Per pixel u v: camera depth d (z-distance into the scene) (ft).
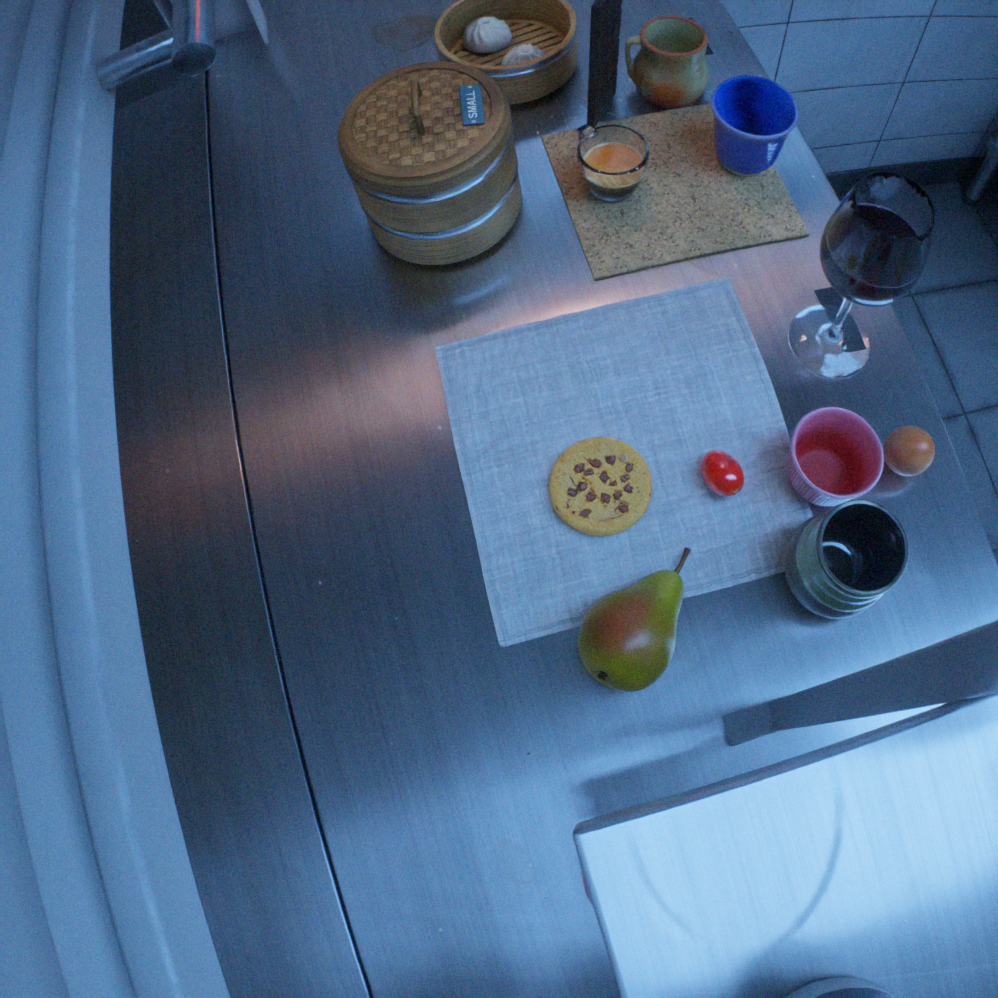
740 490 2.263
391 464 2.380
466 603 2.297
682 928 0.974
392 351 2.449
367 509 2.357
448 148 2.061
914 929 0.961
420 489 2.363
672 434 2.366
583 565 2.302
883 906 0.969
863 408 2.372
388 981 2.105
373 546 2.335
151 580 2.326
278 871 2.157
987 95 4.832
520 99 2.582
